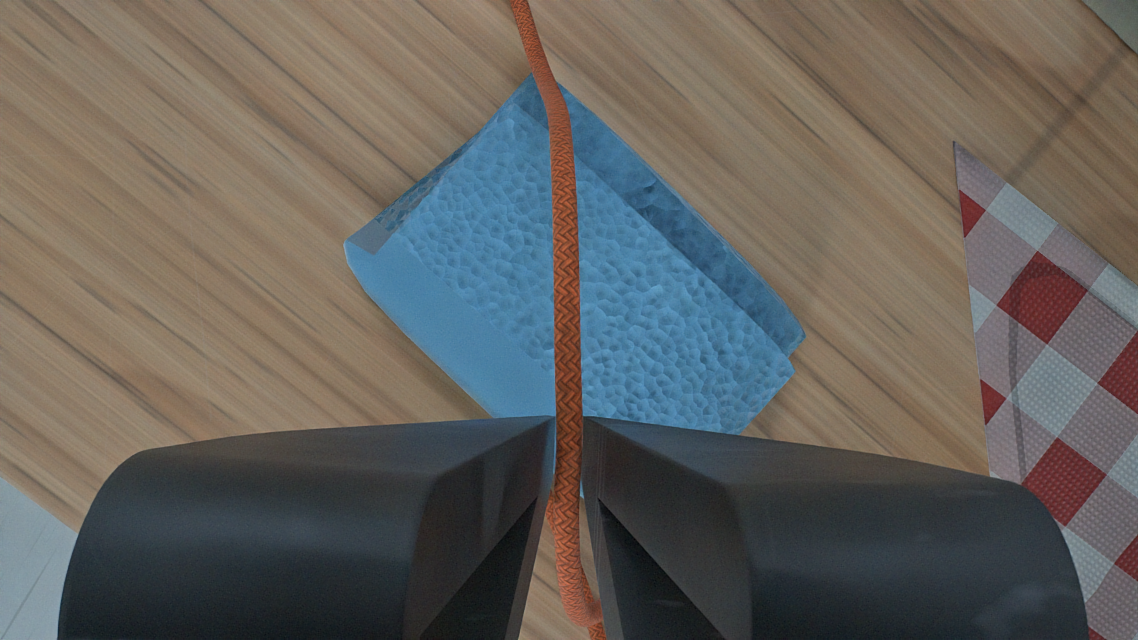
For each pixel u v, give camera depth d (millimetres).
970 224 204
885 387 207
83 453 195
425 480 52
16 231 190
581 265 183
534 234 183
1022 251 205
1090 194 206
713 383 189
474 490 65
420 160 195
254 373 196
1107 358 209
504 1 193
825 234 203
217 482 50
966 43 201
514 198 182
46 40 187
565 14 194
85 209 190
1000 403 208
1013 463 210
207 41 189
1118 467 212
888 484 53
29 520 345
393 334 197
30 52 187
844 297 204
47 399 193
